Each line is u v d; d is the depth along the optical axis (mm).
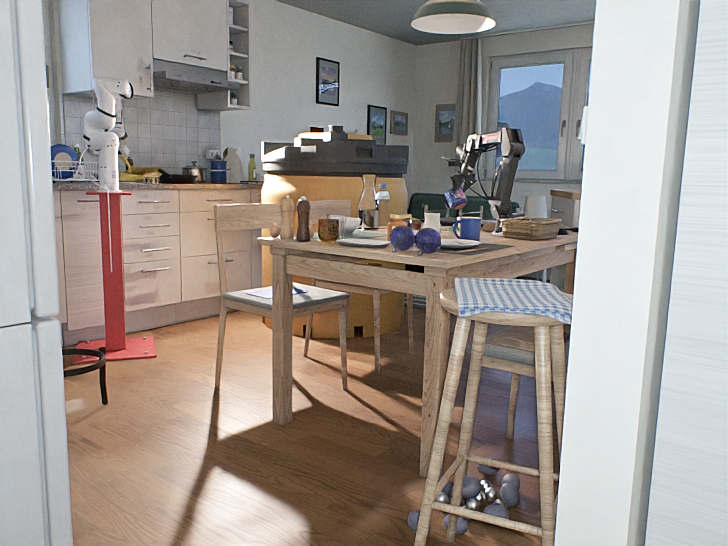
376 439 2398
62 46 3812
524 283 1531
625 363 1012
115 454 2224
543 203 5533
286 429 2471
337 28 5798
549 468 1298
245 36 4554
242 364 3282
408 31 6164
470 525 1826
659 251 990
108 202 3213
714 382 1000
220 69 4366
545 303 1293
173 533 1752
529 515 1887
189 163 4670
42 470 1394
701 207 983
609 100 981
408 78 6789
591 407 1055
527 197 5578
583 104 5856
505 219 2658
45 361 1359
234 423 2518
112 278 3368
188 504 1904
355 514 1870
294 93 5457
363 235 2584
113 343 3422
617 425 1032
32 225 1308
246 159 5113
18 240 1285
